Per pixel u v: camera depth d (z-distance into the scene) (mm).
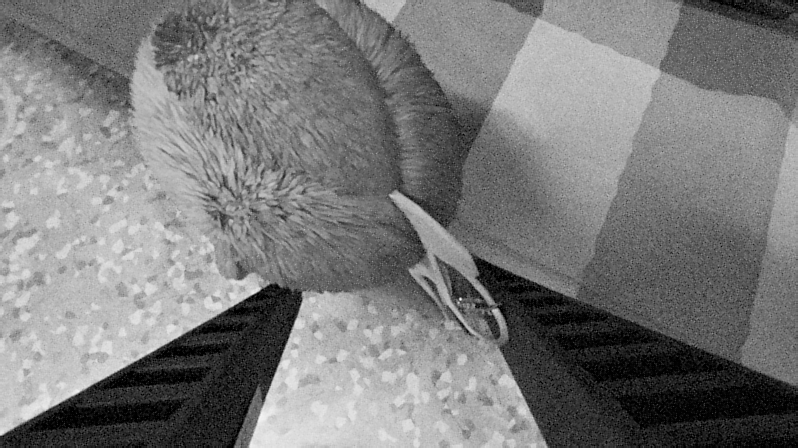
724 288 165
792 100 197
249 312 81
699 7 217
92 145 181
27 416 145
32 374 149
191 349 65
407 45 66
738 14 218
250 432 61
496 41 206
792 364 158
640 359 51
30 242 166
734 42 211
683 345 53
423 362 155
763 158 180
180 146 62
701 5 218
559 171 183
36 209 170
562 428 51
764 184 178
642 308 164
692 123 194
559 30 211
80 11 205
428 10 212
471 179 180
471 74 199
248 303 82
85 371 150
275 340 78
